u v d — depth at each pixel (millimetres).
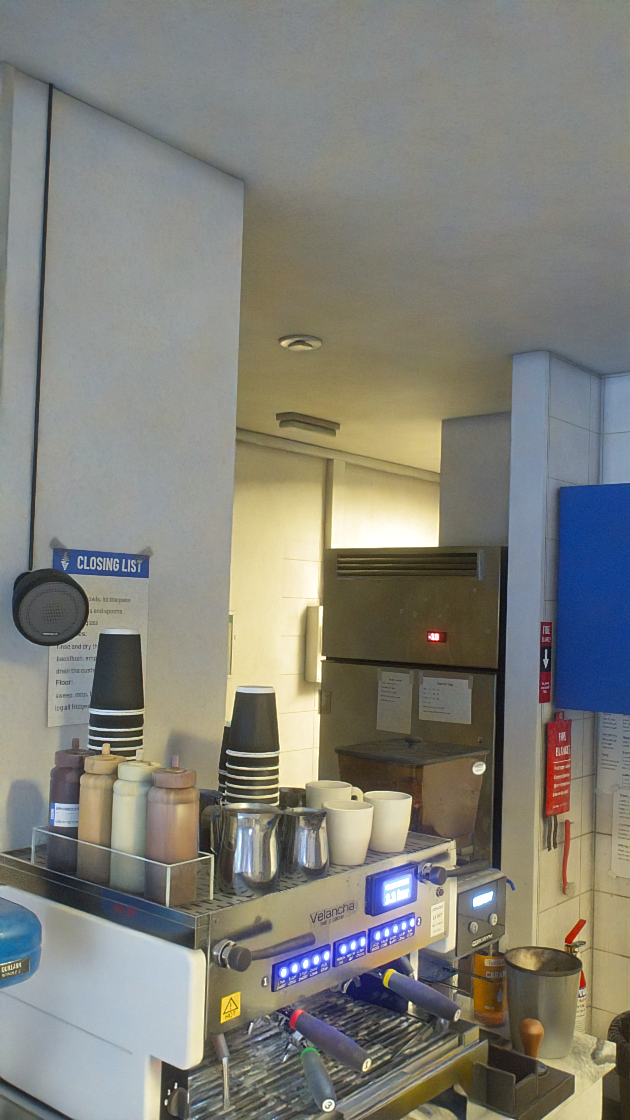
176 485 1896
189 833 1334
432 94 1671
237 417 4612
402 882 1569
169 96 1705
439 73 1605
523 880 3217
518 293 2697
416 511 6157
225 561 1996
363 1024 1664
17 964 1232
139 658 1622
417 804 1813
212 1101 1396
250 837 1389
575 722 3426
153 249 1853
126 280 1804
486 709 3356
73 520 1715
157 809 1329
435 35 1500
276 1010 1417
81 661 1726
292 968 1374
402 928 1575
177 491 1898
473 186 2028
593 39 1497
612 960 3458
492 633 3361
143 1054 1289
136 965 1306
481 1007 2034
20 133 1636
